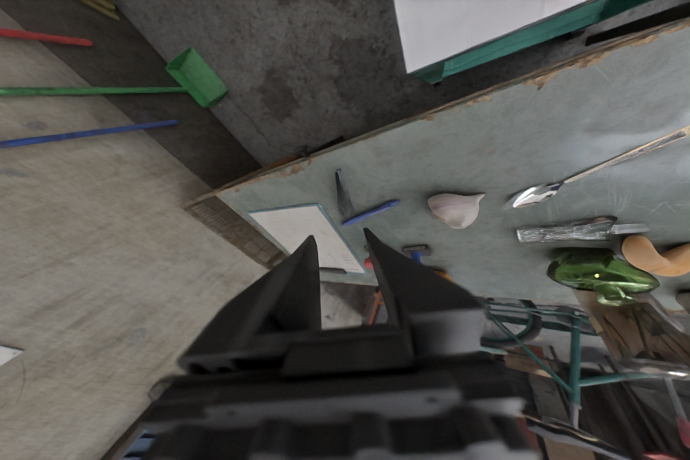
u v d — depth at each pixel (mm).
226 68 912
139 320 751
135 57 878
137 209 799
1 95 596
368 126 912
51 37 658
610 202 214
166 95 952
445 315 51
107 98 783
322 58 768
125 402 690
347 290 1828
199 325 903
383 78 756
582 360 2076
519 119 184
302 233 470
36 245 601
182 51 916
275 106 980
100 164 737
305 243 112
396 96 788
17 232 579
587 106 164
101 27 804
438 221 312
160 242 840
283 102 951
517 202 241
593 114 166
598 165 192
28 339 565
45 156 641
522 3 149
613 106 159
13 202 582
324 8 660
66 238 647
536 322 1126
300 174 327
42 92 637
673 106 150
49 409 573
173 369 805
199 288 927
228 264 1053
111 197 746
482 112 189
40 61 665
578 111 168
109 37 819
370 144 249
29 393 553
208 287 958
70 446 590
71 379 611
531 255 305
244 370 54
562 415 1966
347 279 608
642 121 161
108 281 705
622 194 205
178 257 882
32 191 611
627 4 354
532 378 2262
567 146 188
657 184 189
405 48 188
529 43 467
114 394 673
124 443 645
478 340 56
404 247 388
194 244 941
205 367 52
